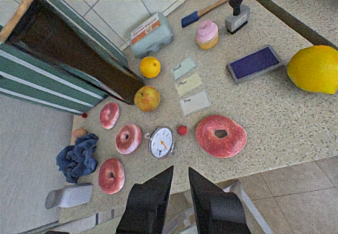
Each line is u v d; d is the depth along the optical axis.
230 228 0.073
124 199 0.343
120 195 0.352
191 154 0.297
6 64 0.338
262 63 0.275
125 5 0.464
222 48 0.349
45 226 0.436
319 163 0.814
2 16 0.419
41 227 0.429
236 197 0.084
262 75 0.280
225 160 0.261
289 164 0.217
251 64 0.285
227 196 0.084
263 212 0.857
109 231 1.174
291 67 0.224
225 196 0.084
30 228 0.401
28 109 0.515
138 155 0.367
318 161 0.818
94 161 0.419
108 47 0.458
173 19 0.495
